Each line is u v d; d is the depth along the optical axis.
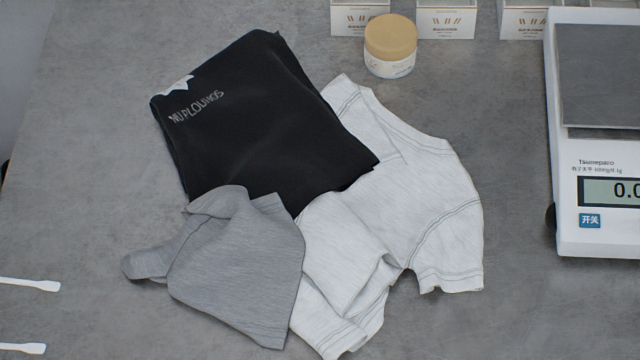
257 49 1.302
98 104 1.291
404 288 1.138
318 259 1.128
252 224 1.125
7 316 1.130
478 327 1.110
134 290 1.144
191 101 1.265
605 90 1.182
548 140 1.245
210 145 1.239
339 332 1.094
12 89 1.735
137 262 1.138
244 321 1.105
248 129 1.245
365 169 1.207
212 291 1.125
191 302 1.122
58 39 1.353
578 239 1.123
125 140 1.259
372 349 1.098
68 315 1.129
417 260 1.137
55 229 1.191
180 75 1.314
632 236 1.122
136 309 1.131
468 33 1.329
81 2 1.389
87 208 1.206
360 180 1.213
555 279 1.140
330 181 1.194
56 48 1.344
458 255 1.154
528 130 1.254
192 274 1.131
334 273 1.114
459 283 1.136
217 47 1.339
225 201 1.145
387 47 1.270
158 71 1.319
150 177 1.228
